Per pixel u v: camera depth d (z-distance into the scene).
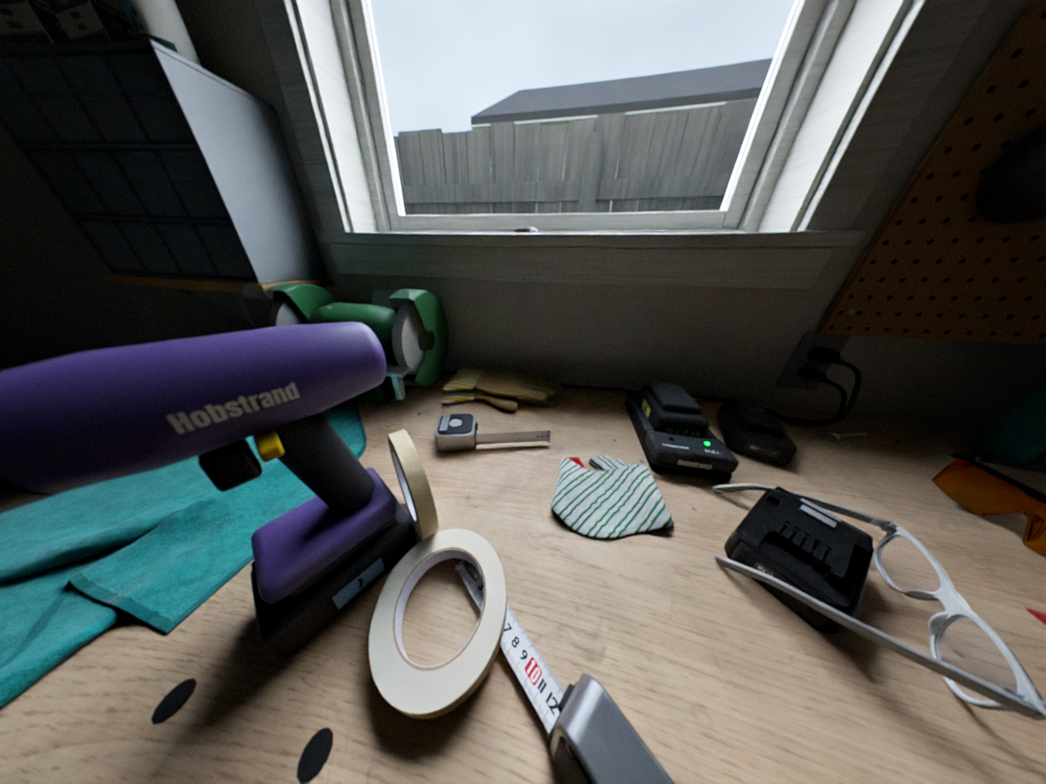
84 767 0.166
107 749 0.170
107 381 0.110
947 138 0.346
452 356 0.669
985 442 0.423
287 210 0.533
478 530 0.291
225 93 0.432
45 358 1.061
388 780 0.157
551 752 0.161
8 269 0.868
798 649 0.211
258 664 0.198
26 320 0.972
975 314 0.414
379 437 0.433
